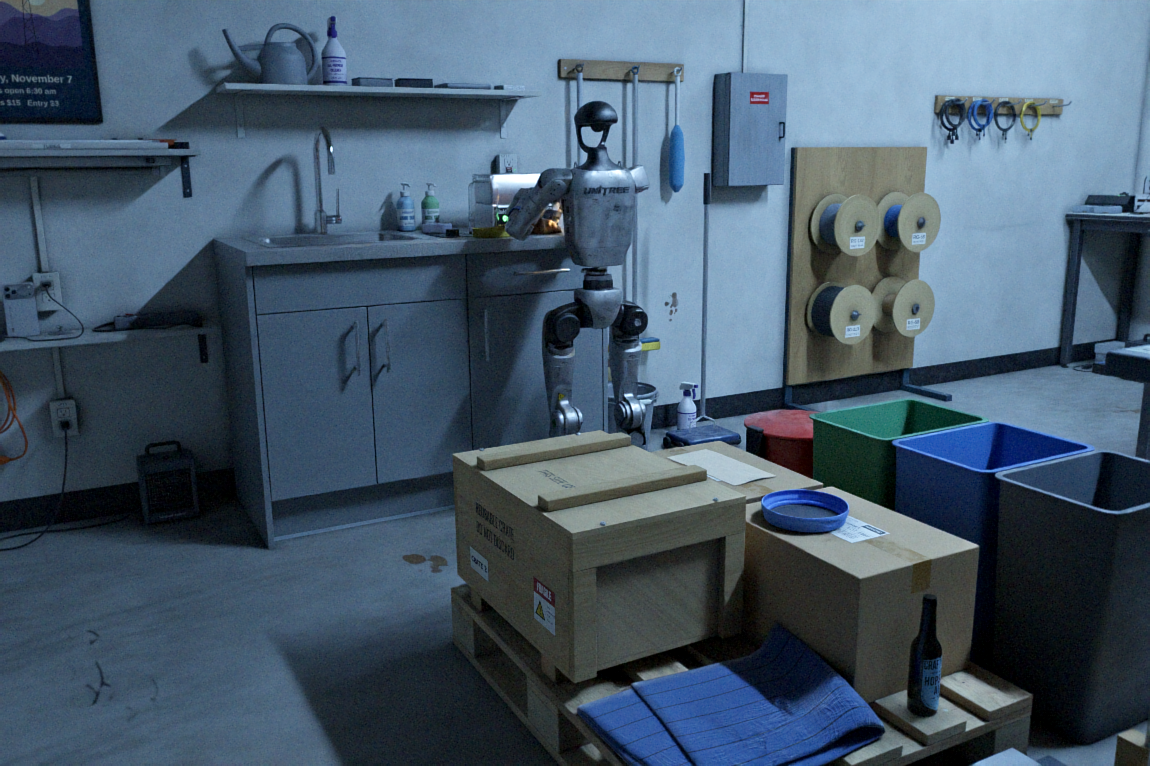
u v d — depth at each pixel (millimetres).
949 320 5026
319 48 3330
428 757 1926
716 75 4075
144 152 2951
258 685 2202
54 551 2988
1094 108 5241
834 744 1694
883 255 4666
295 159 3361
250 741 1987
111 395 3229
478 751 1944
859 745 1694
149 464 3156
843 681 1778
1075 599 1896
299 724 2046
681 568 1939
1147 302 5530
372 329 3003
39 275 3029
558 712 1875
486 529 2137
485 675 2209
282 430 2932
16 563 2900
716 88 4085
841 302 4361
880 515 2067
